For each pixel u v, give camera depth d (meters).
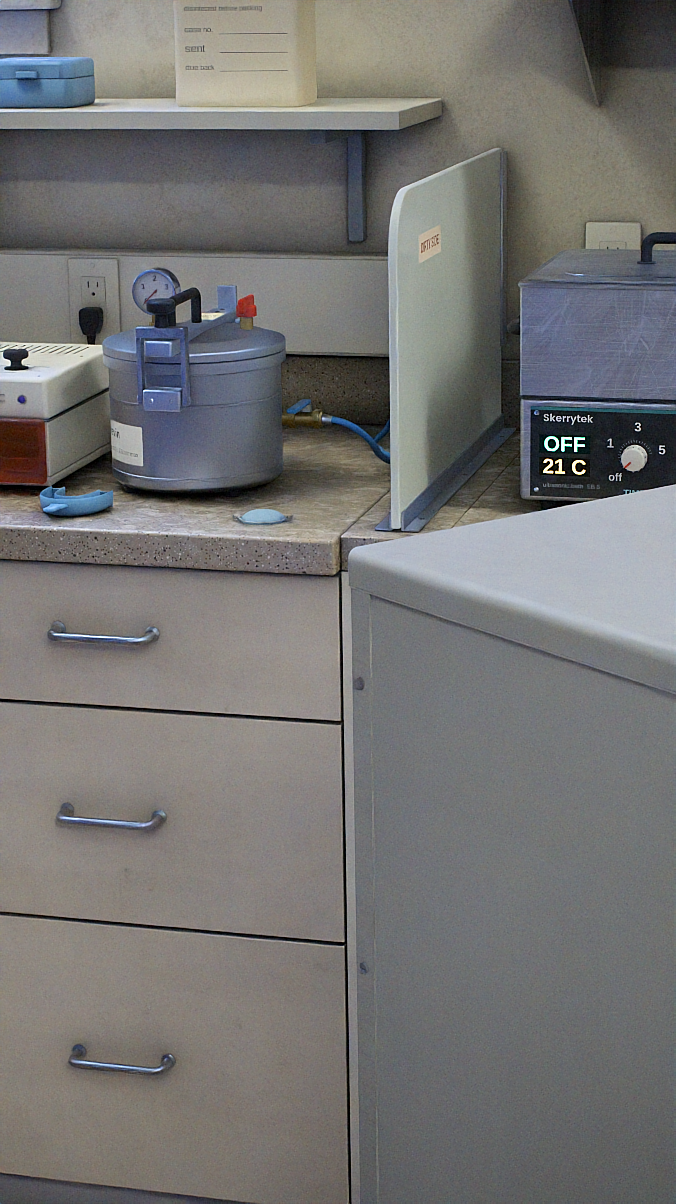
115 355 2.738
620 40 2.972
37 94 2.974
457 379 2.833
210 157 3.143
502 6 2.998
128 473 2.771
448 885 1.474
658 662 1.284
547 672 1.363
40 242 3.233
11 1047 2.842
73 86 2.970
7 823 2.766
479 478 2.837
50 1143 2.863
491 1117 1.478
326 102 2.998
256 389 2.743
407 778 1.489
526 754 1.391
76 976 2.795
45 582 2.675
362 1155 1.600
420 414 2.650
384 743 1.503
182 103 2.954
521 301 2.603
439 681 1.446
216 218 3.163
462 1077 1.496
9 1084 2.856
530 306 2.602
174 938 2.749
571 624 1.338
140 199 3.182
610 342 2.590
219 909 2.725
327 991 2.717
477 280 2.918
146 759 2.700
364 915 1.550
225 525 2.628
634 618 1.331
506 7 2.997
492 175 2.975
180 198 3.168
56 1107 2.848
